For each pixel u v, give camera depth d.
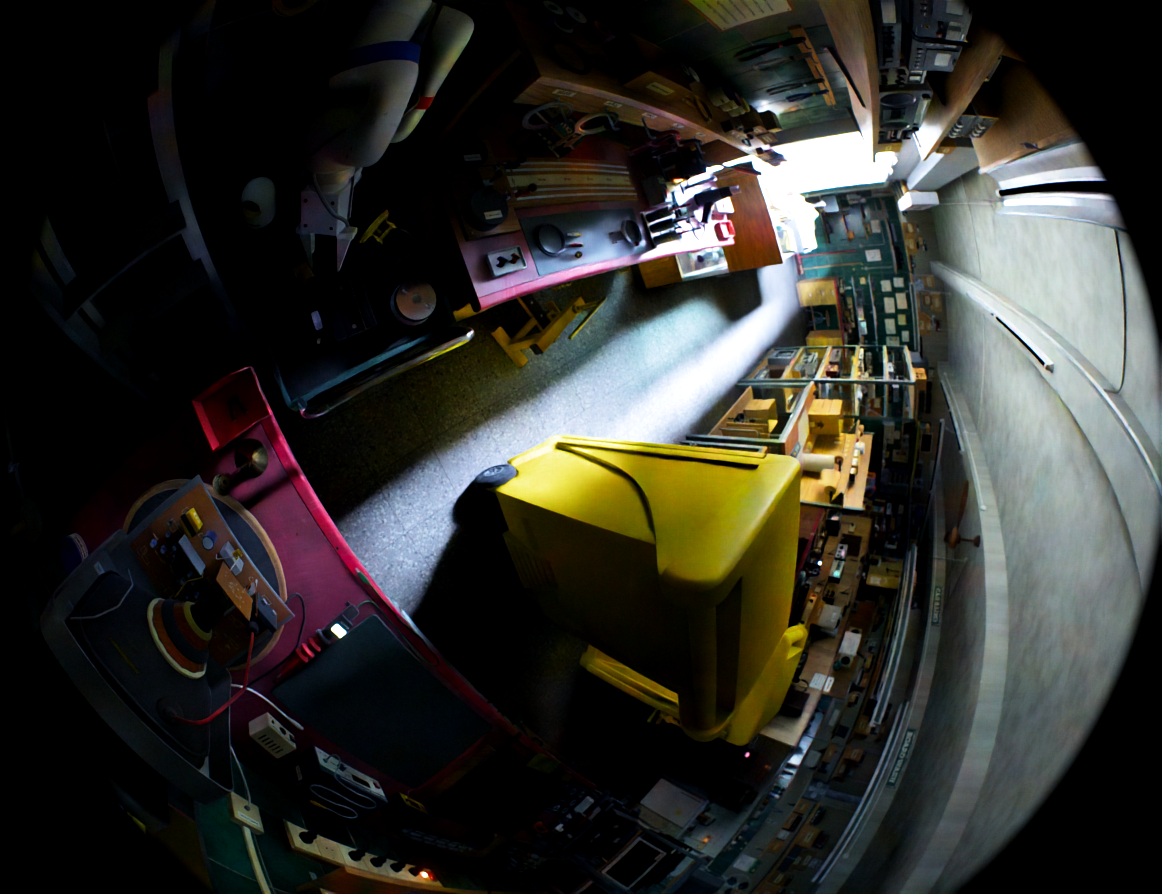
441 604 1.606
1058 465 0.801
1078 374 0.437
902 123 0.501
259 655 0.454
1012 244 1.038
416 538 1.517
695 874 1.347
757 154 1.053
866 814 1.445
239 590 0.333
